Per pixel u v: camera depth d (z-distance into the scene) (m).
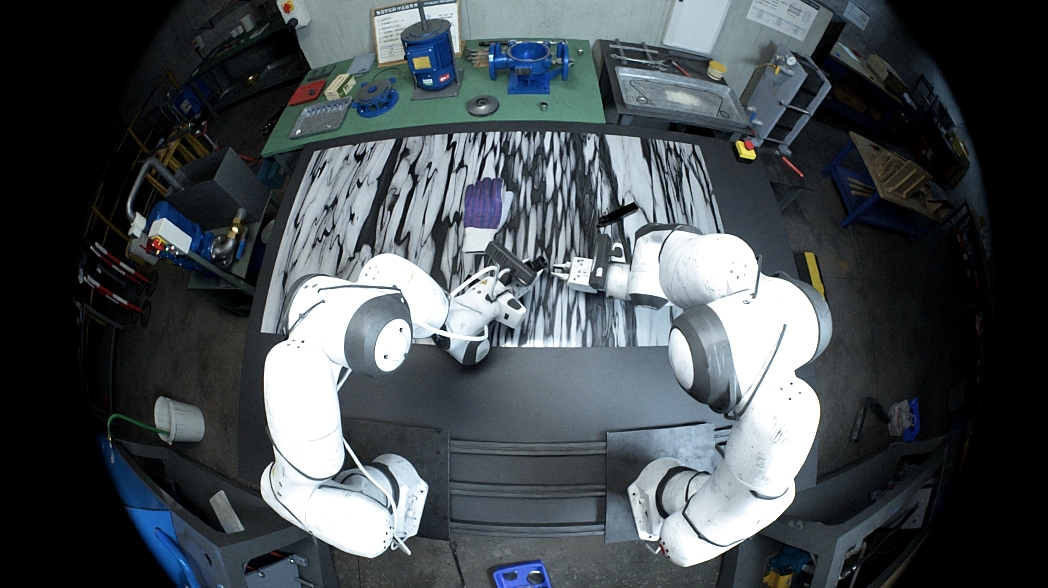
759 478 0.294
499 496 0.744
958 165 1.907
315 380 0.354
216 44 1.981
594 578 1.330
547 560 1.372
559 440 0.820
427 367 0.878
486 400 0.853
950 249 2.102
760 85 1.429
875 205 1.967
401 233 1.006
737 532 0.345
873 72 1.885
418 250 0.986
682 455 0.768
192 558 0.494
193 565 0.478
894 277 1.910
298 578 1.032
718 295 0.382
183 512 0.620
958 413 1.356
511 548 1.394
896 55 1.613
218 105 2.384
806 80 1.113
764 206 1.066
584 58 1.402
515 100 1.281
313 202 1.053
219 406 1.551
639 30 1.390
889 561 0.967
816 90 1.145
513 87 1.288
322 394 0.363
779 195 2.106
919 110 1.936
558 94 1.297
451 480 0.774
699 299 0.414
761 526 0.381
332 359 0.399
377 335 0.375
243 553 0.673
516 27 1.418
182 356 1.640
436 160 1.100
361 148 1.131
